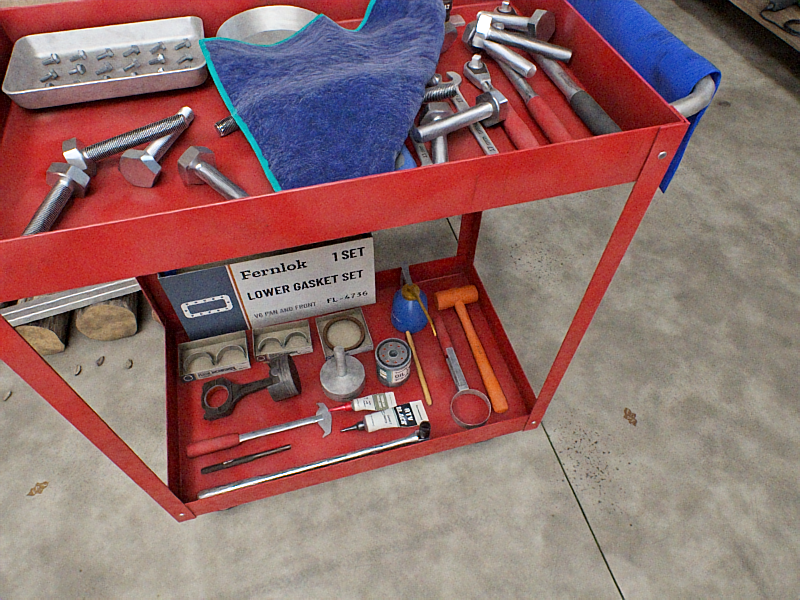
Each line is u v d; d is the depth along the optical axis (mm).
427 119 648
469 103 712
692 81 624
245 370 1246
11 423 1293
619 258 735
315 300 1294
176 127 616
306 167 597
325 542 1136
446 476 1220
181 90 727
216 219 507
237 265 1136
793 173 1851
